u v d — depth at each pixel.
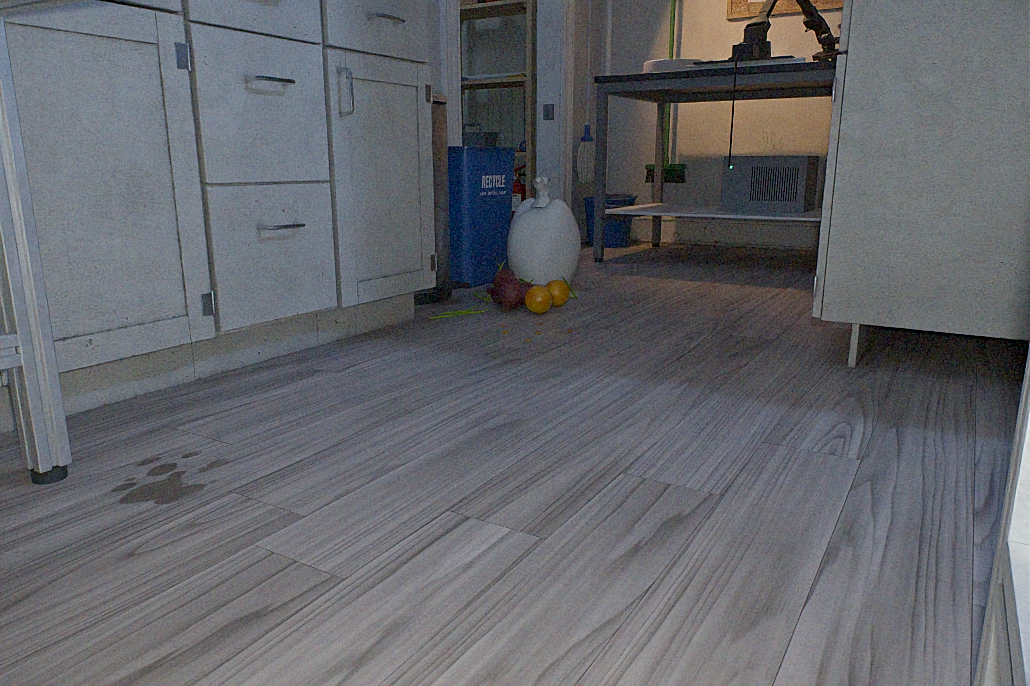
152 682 0.659
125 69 1.281
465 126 4.492
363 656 0.692
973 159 1.465
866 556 0.866
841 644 0.709
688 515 0.966
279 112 1.563
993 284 1.489
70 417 1.341
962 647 0.705
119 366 1.420
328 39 1.658
